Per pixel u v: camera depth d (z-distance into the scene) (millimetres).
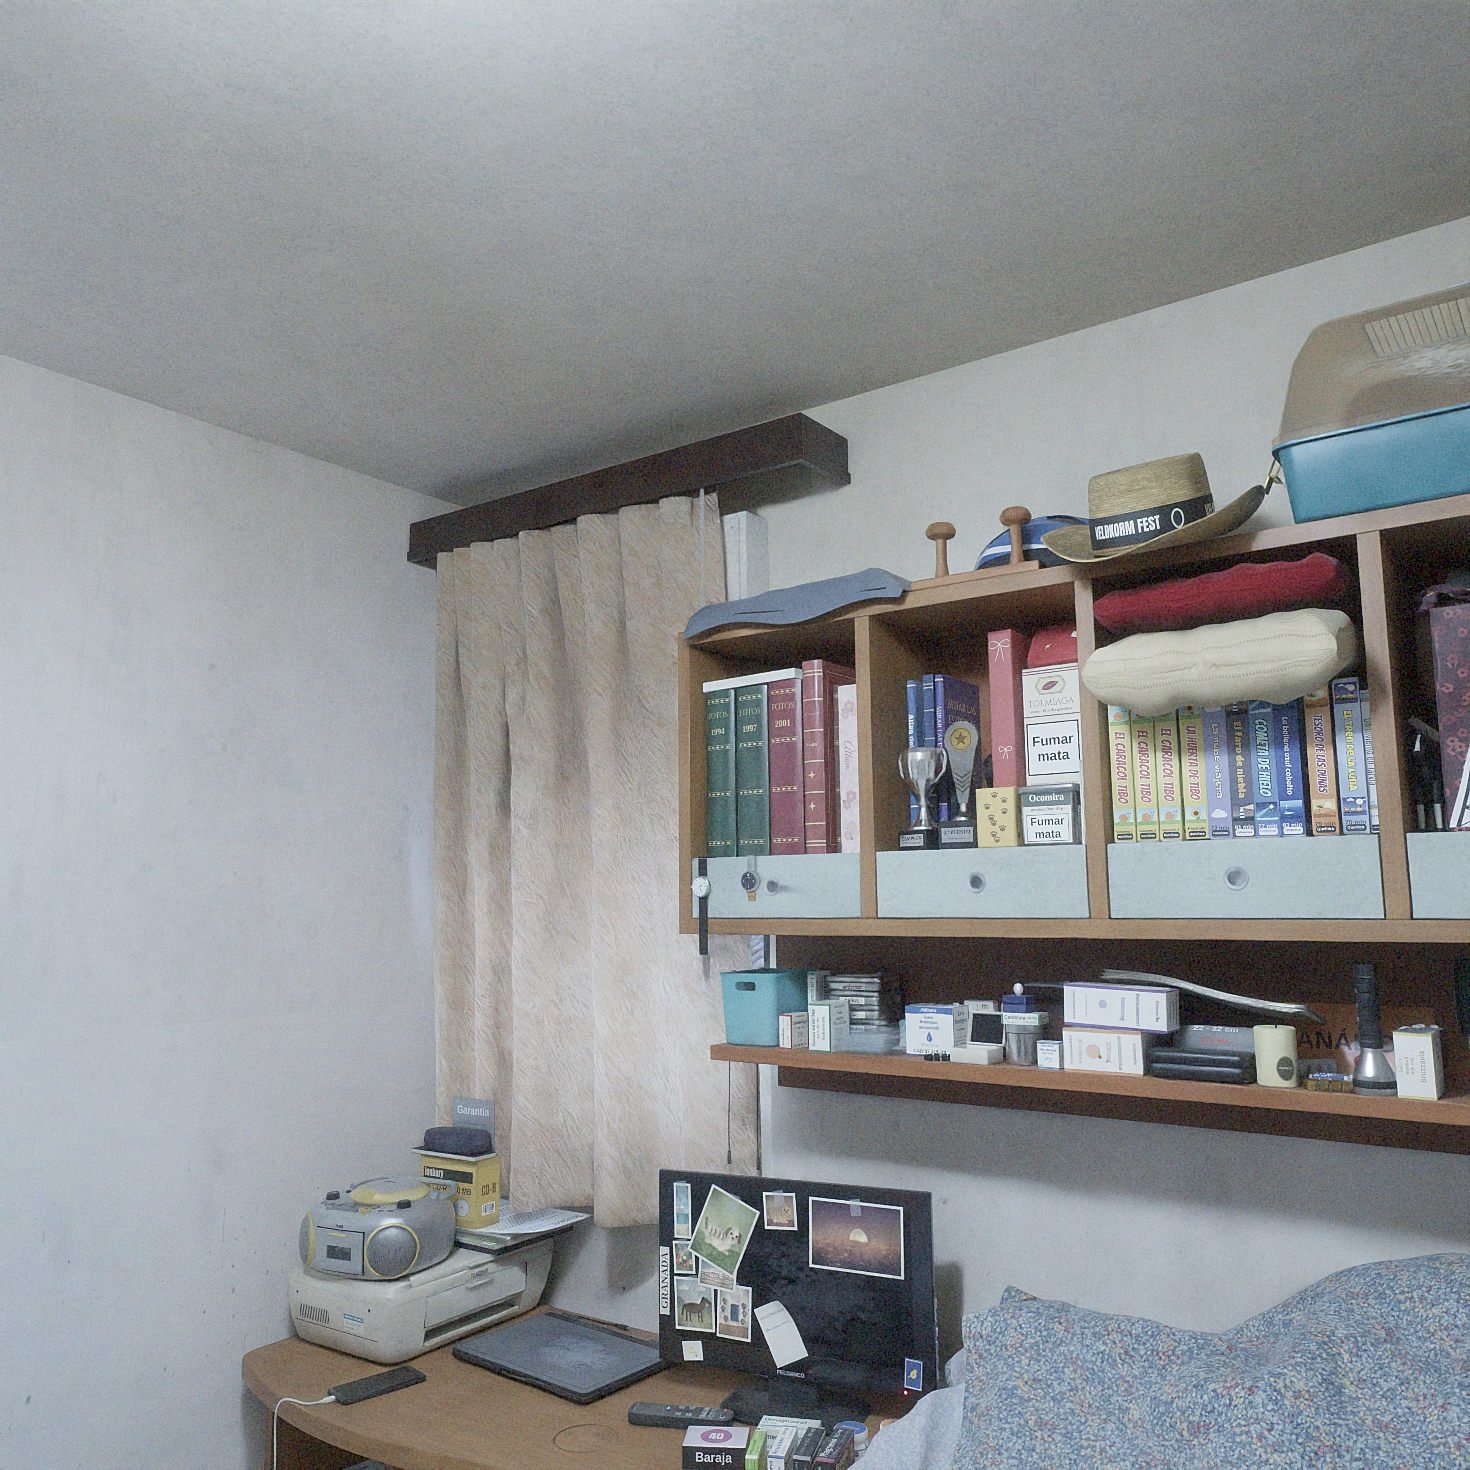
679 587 2378
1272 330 1924
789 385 2322
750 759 2144
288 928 2524
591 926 2547
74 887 2186
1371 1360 1489
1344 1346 1506
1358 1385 1468
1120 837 1746
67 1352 2116
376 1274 2219
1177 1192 1881
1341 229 1808
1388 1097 1534
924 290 1966
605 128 1547
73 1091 2157
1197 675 1574
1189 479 1667
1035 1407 1613
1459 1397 1397
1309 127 1567
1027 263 1888
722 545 2421
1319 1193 1767
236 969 2423
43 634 2180
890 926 1911
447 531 2787
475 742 2635
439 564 2756
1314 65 1452
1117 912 1707
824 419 2410
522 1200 2420
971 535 2195
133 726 2296
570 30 1375
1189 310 2004
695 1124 2274
